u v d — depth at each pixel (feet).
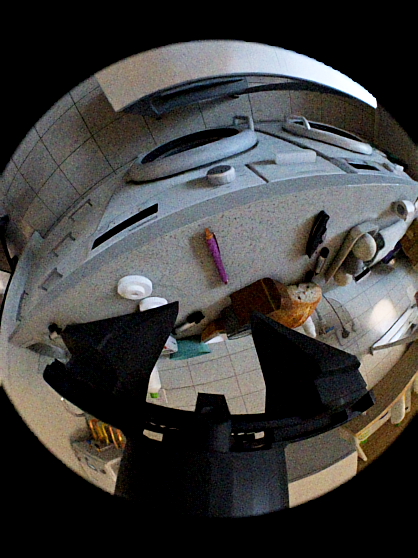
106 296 0.749
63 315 0.757
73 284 0.588
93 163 1.830
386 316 1.666
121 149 1.885
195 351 1.758
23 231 1.769
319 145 1.033
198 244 0.647
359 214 0.713
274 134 1.381
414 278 1.619
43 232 2.266
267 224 0.648
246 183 0.752
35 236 2.054
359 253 0.849
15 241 1.713
